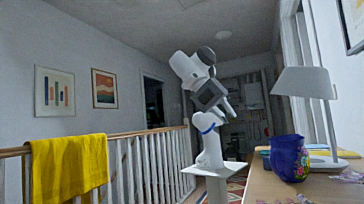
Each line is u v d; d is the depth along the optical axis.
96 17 2.275
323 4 0.866
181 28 2.730
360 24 0.577
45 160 0.892
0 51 1.540
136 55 3.299
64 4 1.994
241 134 4.645
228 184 2.622
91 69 2.343
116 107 2.663
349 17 0.635
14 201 1.495
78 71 2.187
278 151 0.481
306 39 1.784
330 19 0.814
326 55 0.919
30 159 0.858
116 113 2.662
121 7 2.131
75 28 2.227
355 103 0.702
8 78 1.566
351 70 0.696
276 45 2.737
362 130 0.679
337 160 0.569
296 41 1.861
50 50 1.919
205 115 1.162
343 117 0.825
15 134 1.559
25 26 1.736
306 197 0.394
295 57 1.847
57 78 1.937
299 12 1.822
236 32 3.022
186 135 2.627
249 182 0.517
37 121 1.723
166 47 3.354
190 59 0.738
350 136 0.783
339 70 0.797
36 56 1.789
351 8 0.615
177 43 3.229
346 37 0.664
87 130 2.193
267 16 2.621
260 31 3.067
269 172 0.589
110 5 2.079
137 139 1.584
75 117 2.075
